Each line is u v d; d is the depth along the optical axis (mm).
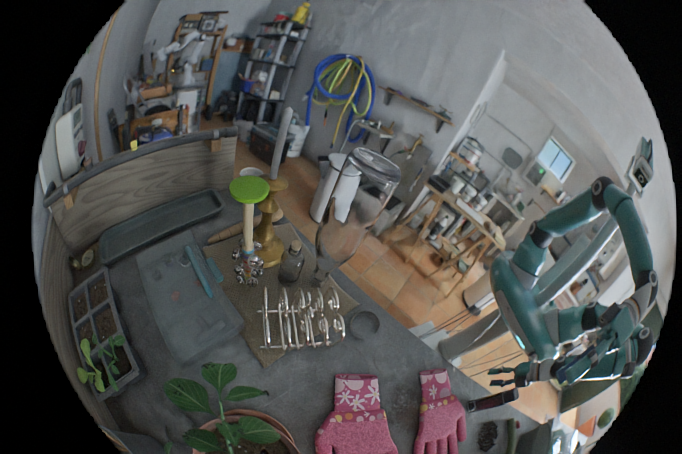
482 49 1026
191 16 918
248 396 82
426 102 1578
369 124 1818
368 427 193
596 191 214
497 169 2526
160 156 243
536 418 776
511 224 2414
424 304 1578
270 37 1858
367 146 2122
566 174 1815
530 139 2008
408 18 1209
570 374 93
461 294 1857
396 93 1547
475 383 306
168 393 60
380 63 1626
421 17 1139
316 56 1964
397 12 1219
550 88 852
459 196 1650
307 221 1762
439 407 240
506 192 2553
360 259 1684
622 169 494
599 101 449
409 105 1680
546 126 1745
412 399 257
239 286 299
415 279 1763
